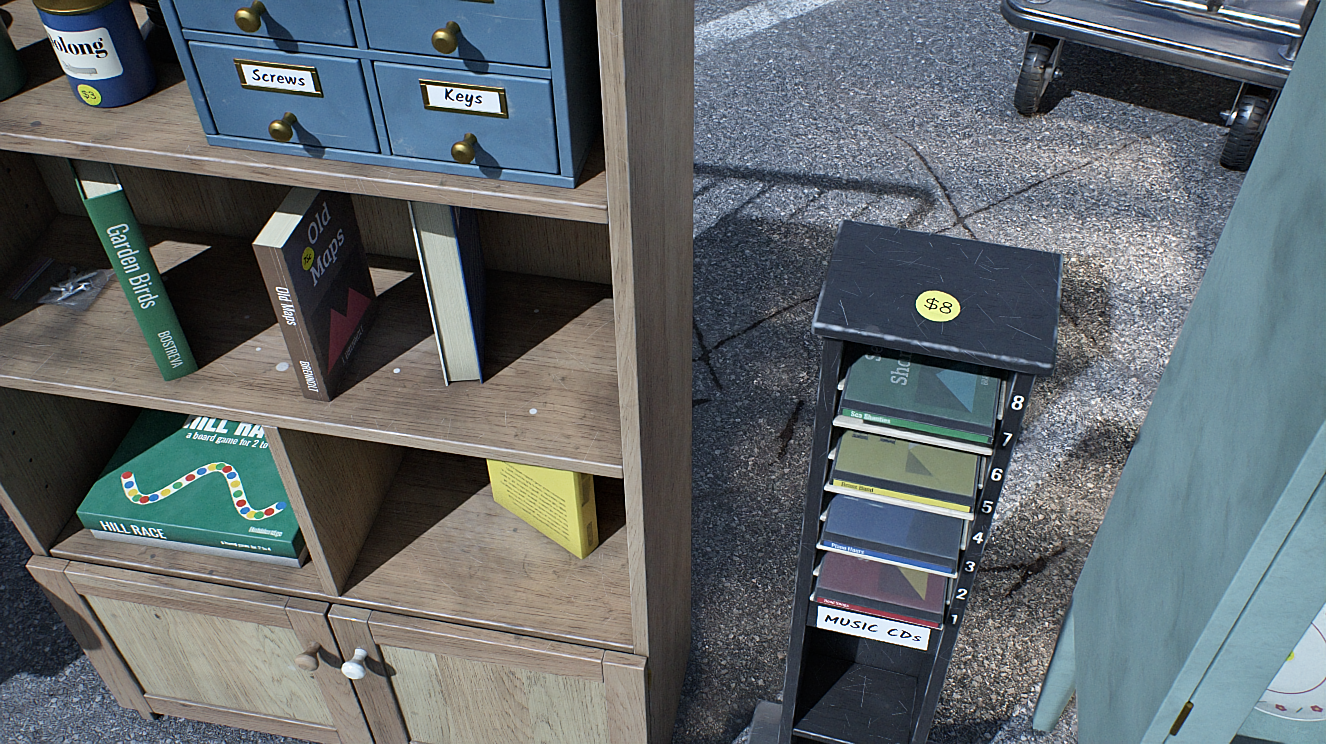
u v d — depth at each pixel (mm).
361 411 1233
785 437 2201
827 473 1141
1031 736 1799
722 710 1832
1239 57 2503
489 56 888
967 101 2921
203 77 956
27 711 1848
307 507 1343
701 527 2065
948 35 3123
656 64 961
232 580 1491
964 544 1139
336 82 933
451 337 1211
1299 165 985
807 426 2218
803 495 2109
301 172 985
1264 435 976
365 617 1454
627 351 1054
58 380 1268
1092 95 2930
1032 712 1825
